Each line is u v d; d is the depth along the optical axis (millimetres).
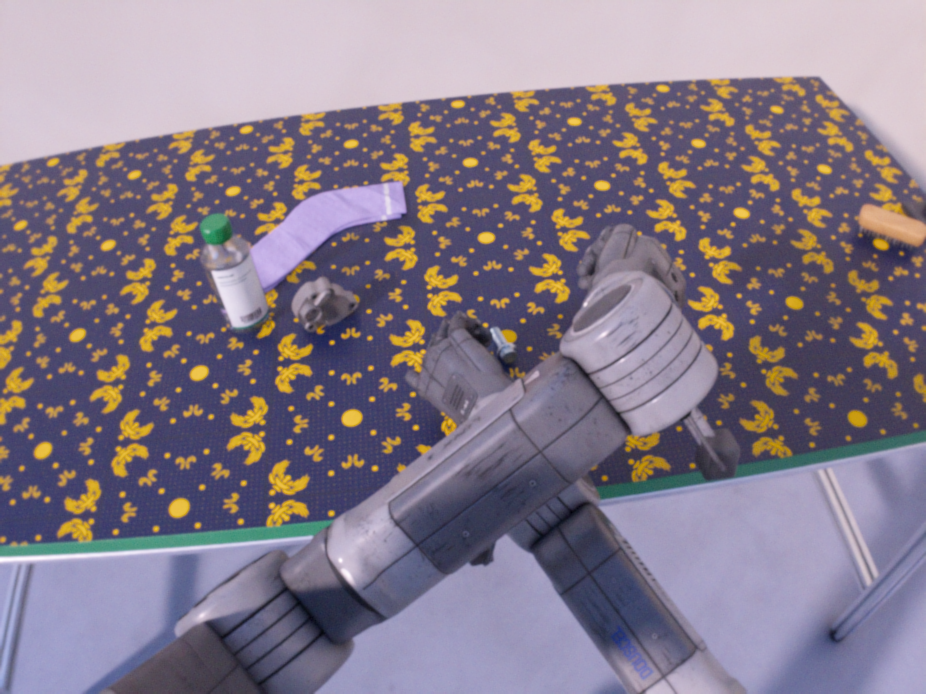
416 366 816
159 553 725
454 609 1450
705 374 377
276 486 716
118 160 1149
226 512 697
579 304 871
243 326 847
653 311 370
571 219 981
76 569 1520
